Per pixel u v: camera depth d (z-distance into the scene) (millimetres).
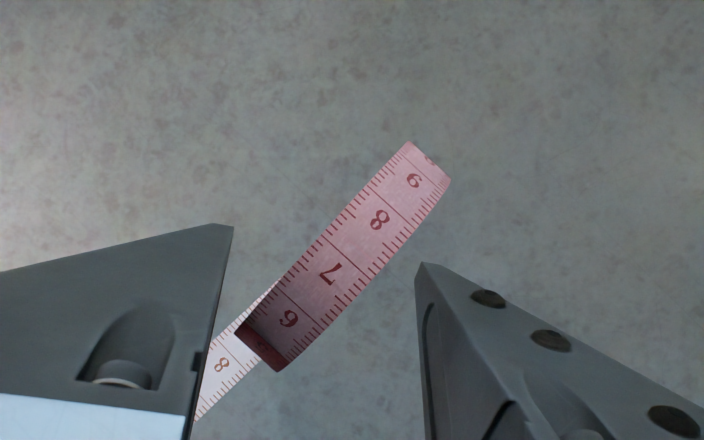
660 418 80
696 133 292
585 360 95
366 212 92
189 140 298
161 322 79
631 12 289
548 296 300
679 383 302
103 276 86
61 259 88
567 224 297
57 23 295
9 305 73
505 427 79
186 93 296
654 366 301
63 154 300
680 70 290
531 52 291
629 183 295
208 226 117
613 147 294
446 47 292
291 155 298
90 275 85
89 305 77
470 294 113
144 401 61
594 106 292
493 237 298
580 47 291
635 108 292
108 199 301
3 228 303
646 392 89
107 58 296
